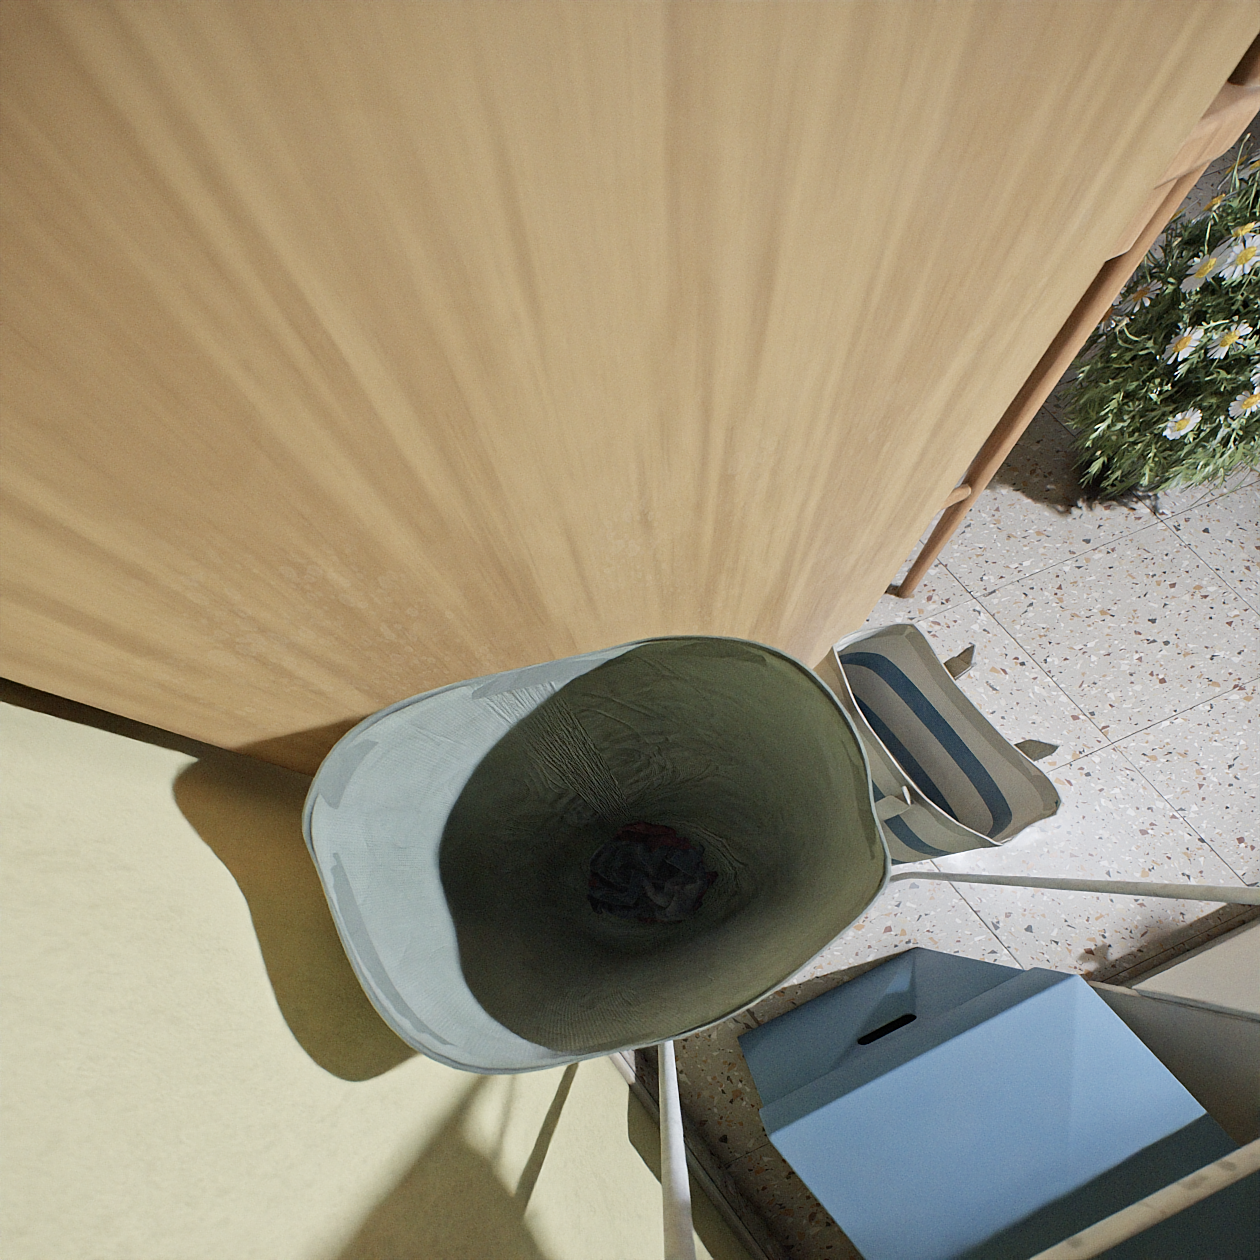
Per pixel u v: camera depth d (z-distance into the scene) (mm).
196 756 270
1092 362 573
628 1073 514
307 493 158
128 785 218
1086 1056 361
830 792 289
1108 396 586
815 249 153
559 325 144
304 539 172
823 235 150
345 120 97
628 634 315
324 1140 187
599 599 270
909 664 393
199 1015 178
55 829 178
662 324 155
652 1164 430
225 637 195
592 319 146
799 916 318
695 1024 195
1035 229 176
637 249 135
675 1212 207
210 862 229
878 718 487
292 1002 216
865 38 116
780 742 299
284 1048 198
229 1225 144
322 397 137
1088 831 647
